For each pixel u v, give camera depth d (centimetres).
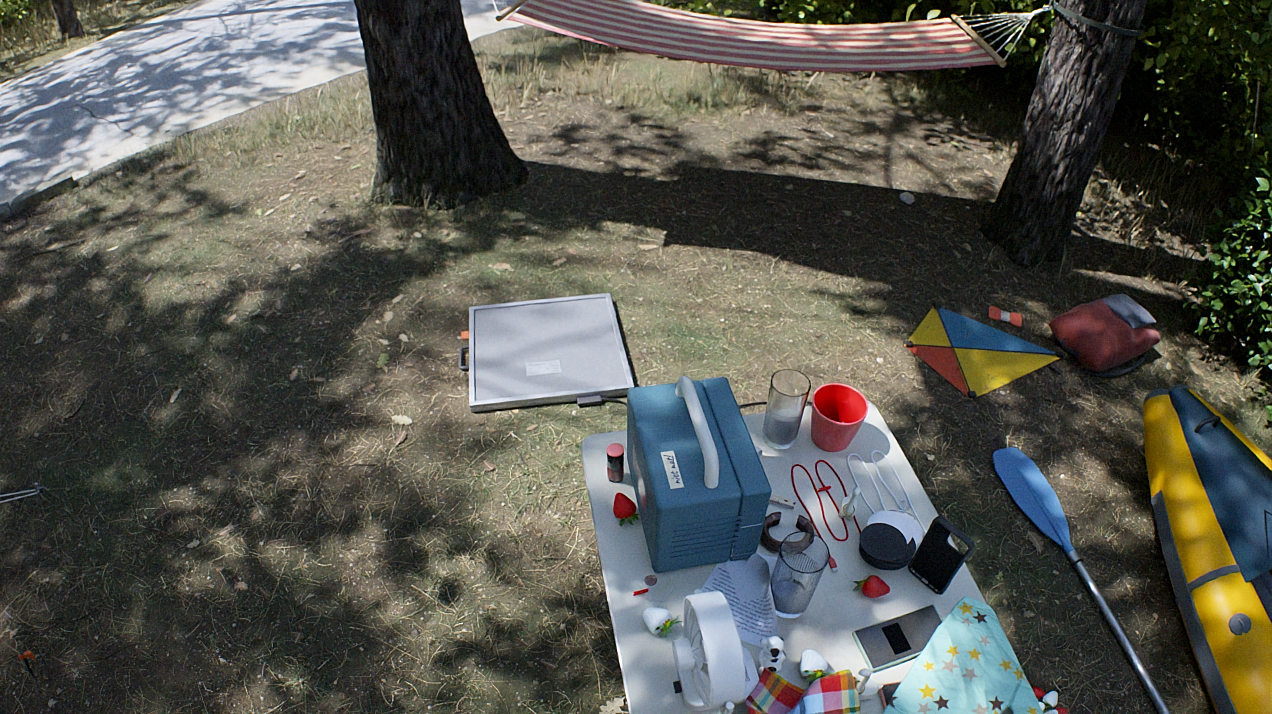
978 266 312.4
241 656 156.0
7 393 220.8
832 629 101.0
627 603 103.9
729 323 271.8
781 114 444.9
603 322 264.2
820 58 269.7
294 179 359.8
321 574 178.5
